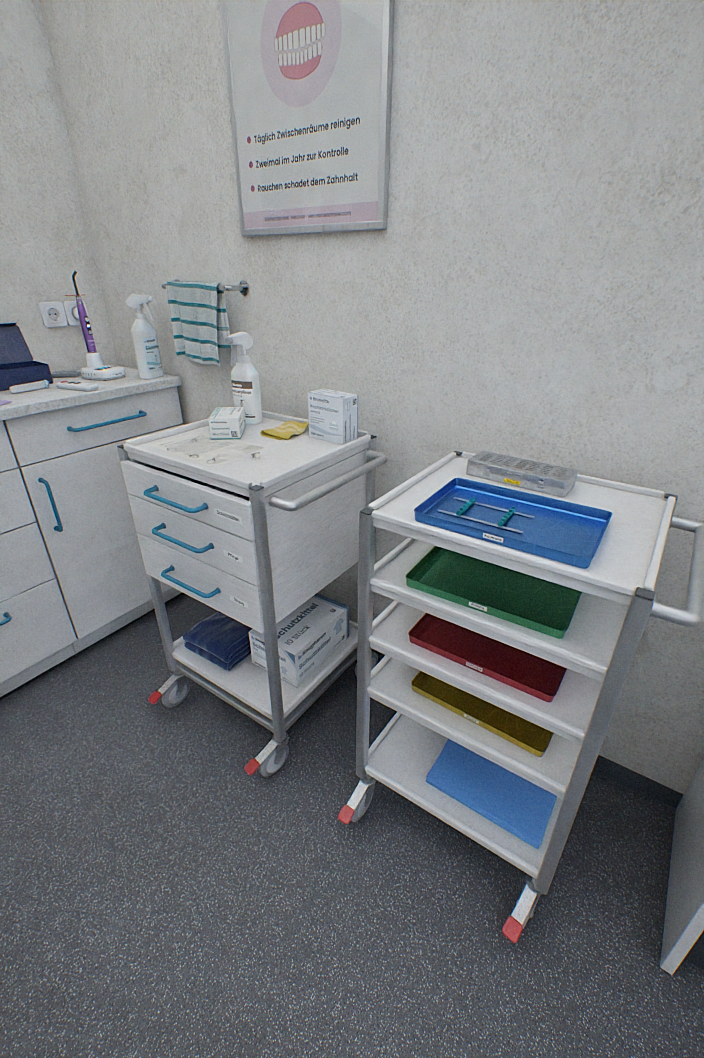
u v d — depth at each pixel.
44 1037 0.867
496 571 0.947
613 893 1.074
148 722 1.477
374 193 1.066
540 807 1.063
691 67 0.740
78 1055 0.847
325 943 0.991
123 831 1.188
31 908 1.043
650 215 0.832
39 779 1.309
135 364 1.836
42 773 1.325
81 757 1.369
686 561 1.008
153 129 1.365
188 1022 0.885
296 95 1.081
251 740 1.422
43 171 1.542
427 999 0.915
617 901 1.060
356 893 1.071
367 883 1.089
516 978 0.943
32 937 0.998
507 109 0.889
